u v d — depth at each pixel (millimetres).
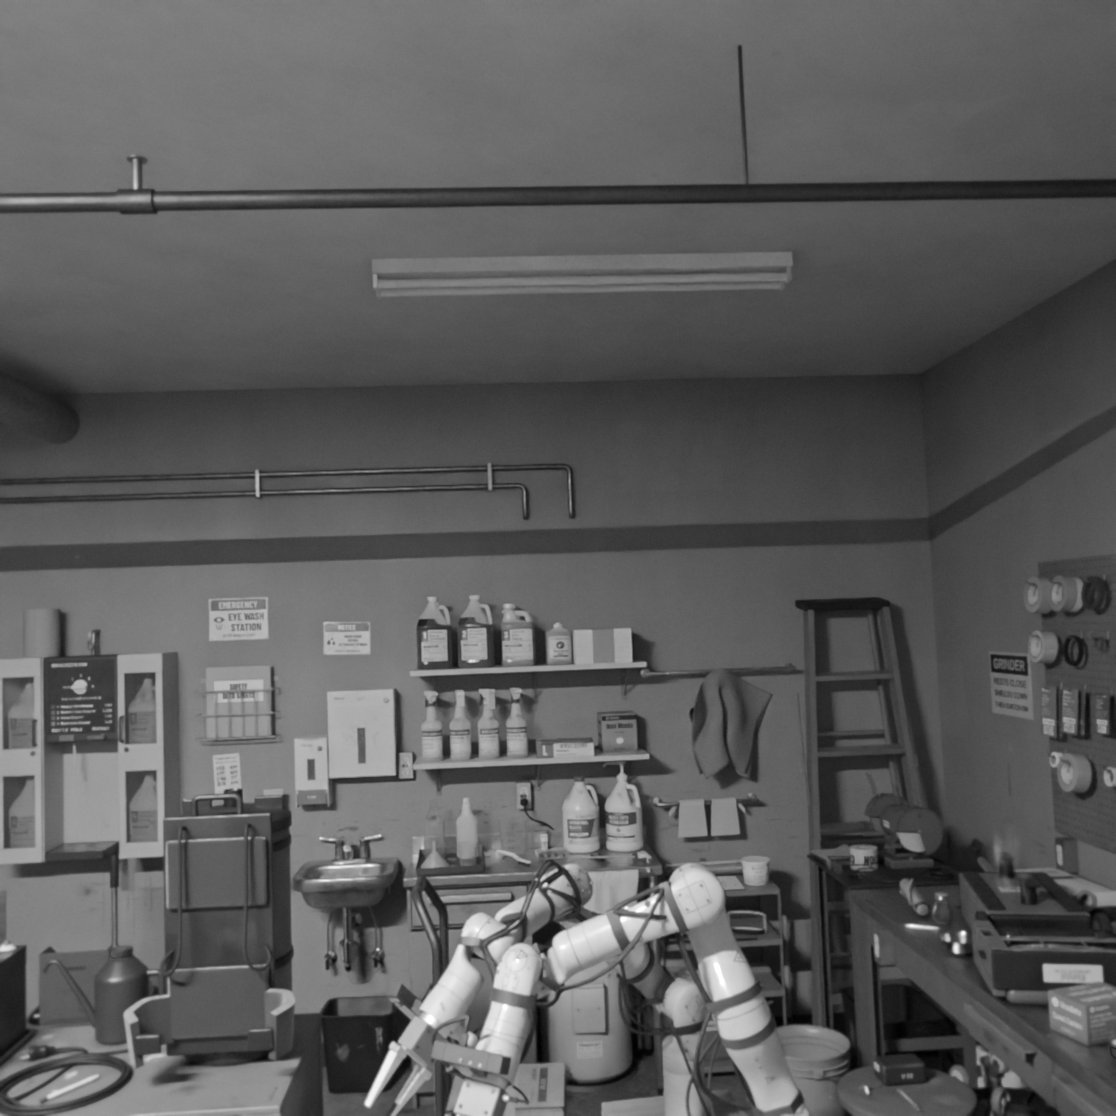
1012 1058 2602
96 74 2019
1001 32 1987
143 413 4671
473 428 4747
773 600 4775
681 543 4768
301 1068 2434
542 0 1831
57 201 1897
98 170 2436
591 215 2817
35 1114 2188
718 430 4808
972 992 2764
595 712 4701
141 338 3832
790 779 4731
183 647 4620
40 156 2354
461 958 1957
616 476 4770
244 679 4563
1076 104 2287
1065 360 3643
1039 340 3811
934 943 3097
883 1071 2764
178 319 3616
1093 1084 2201
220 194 1914
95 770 4562
